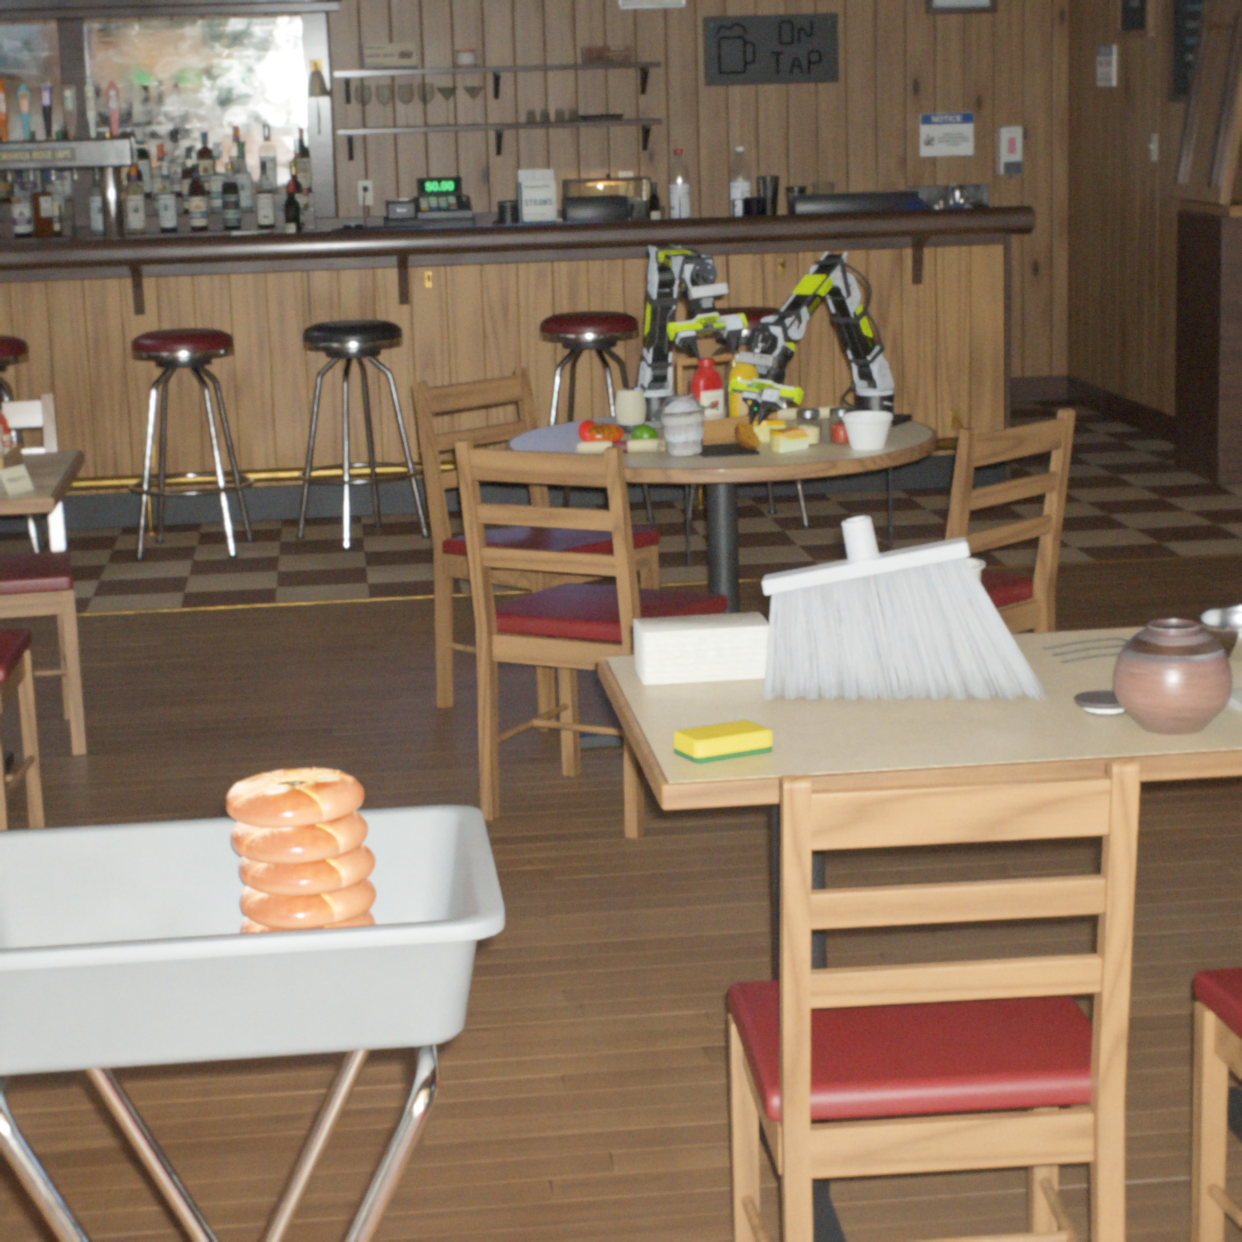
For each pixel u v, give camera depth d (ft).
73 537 32.114
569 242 31.512
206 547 31.136
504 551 18.836
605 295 32.895
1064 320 42.020
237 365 32.547
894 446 20.126
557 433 21.437
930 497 33.141
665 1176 13.009
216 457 30.277
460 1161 13.264
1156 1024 14.853
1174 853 18.027
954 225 32.000
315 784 8.126
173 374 30.756
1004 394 33.728
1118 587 27.140
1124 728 11.453
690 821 19.151
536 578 21.678
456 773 20.669
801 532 30.916
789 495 33.617
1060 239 41.752
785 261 33.066
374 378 32.771
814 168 41.087
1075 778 9.647
